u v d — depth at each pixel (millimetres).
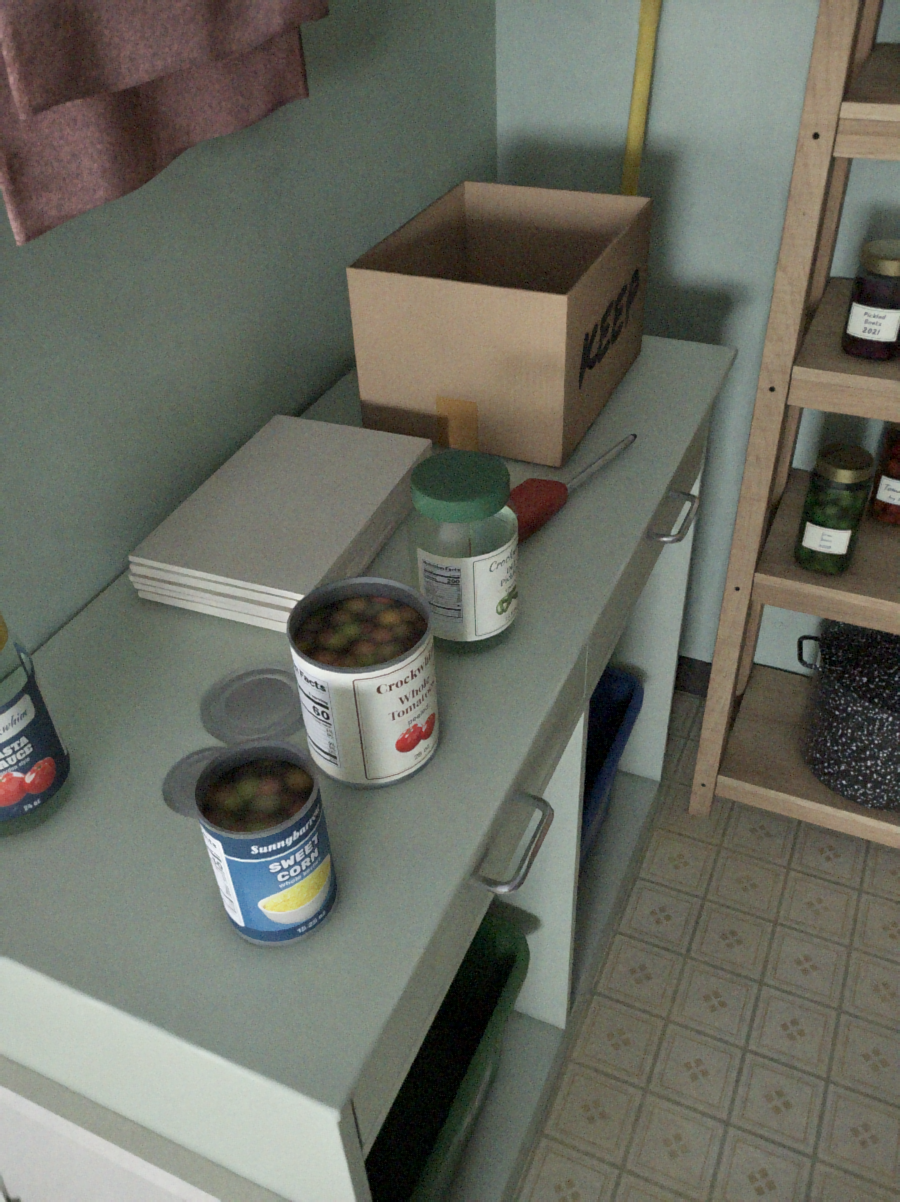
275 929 644
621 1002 1555
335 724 718
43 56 629
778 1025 1515
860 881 1701
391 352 1086
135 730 812
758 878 1715
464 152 1473
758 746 1783
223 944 658
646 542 1132
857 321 1246
